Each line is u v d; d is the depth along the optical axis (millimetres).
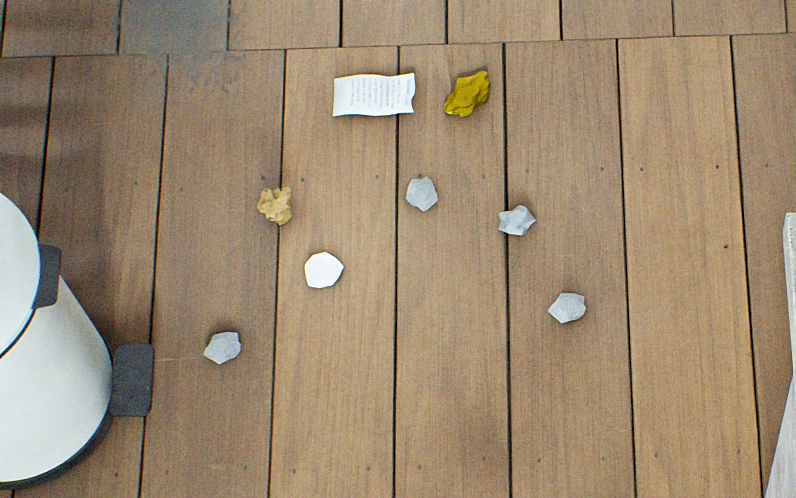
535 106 2547
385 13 2605
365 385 2390
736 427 2366
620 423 2368
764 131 2530
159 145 2527
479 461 2350
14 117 2545
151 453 2356
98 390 2309
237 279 2449
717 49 2581
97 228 2479
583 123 2536
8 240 2057
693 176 2504
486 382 2391
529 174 2507
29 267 2055
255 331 2420
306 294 2440
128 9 2610
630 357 2414
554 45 2584
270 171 2511
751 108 2544
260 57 2579
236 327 2423
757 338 2413
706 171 2507
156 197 2496
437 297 2437
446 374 2395
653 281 2445
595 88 2557
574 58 2576
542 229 2475
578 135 2529
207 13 2606
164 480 2342
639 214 2483
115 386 2344
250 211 2488
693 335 2415
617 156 2516
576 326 2420
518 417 2372
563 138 2528
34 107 2550
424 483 2339
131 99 2555
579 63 2573
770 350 2406
